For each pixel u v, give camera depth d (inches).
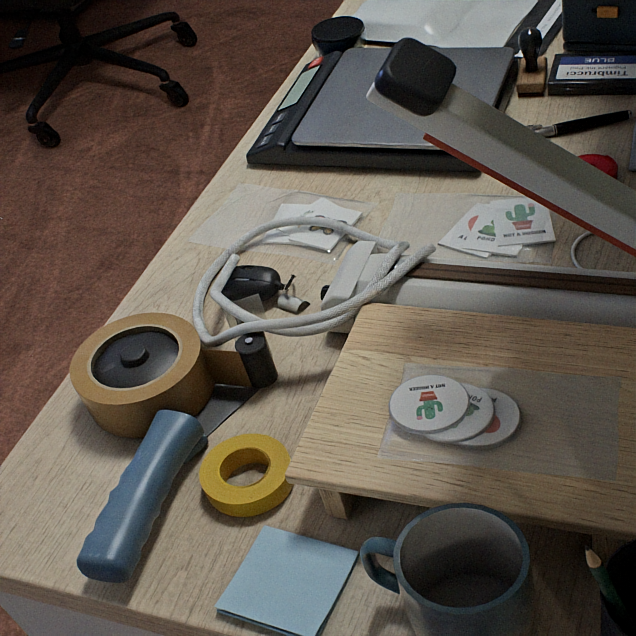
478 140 27.03
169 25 137.02
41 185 111.85
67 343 90.58
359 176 41.23
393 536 27.88
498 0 50.34
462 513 24.19
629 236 27.91
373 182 40.73
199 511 29.78
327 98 43.41
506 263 32.73
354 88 43.63
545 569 26.26
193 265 38.79
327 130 41.47
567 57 43.91
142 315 33.98
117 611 28.15
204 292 37.01
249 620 26.56
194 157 110.36
